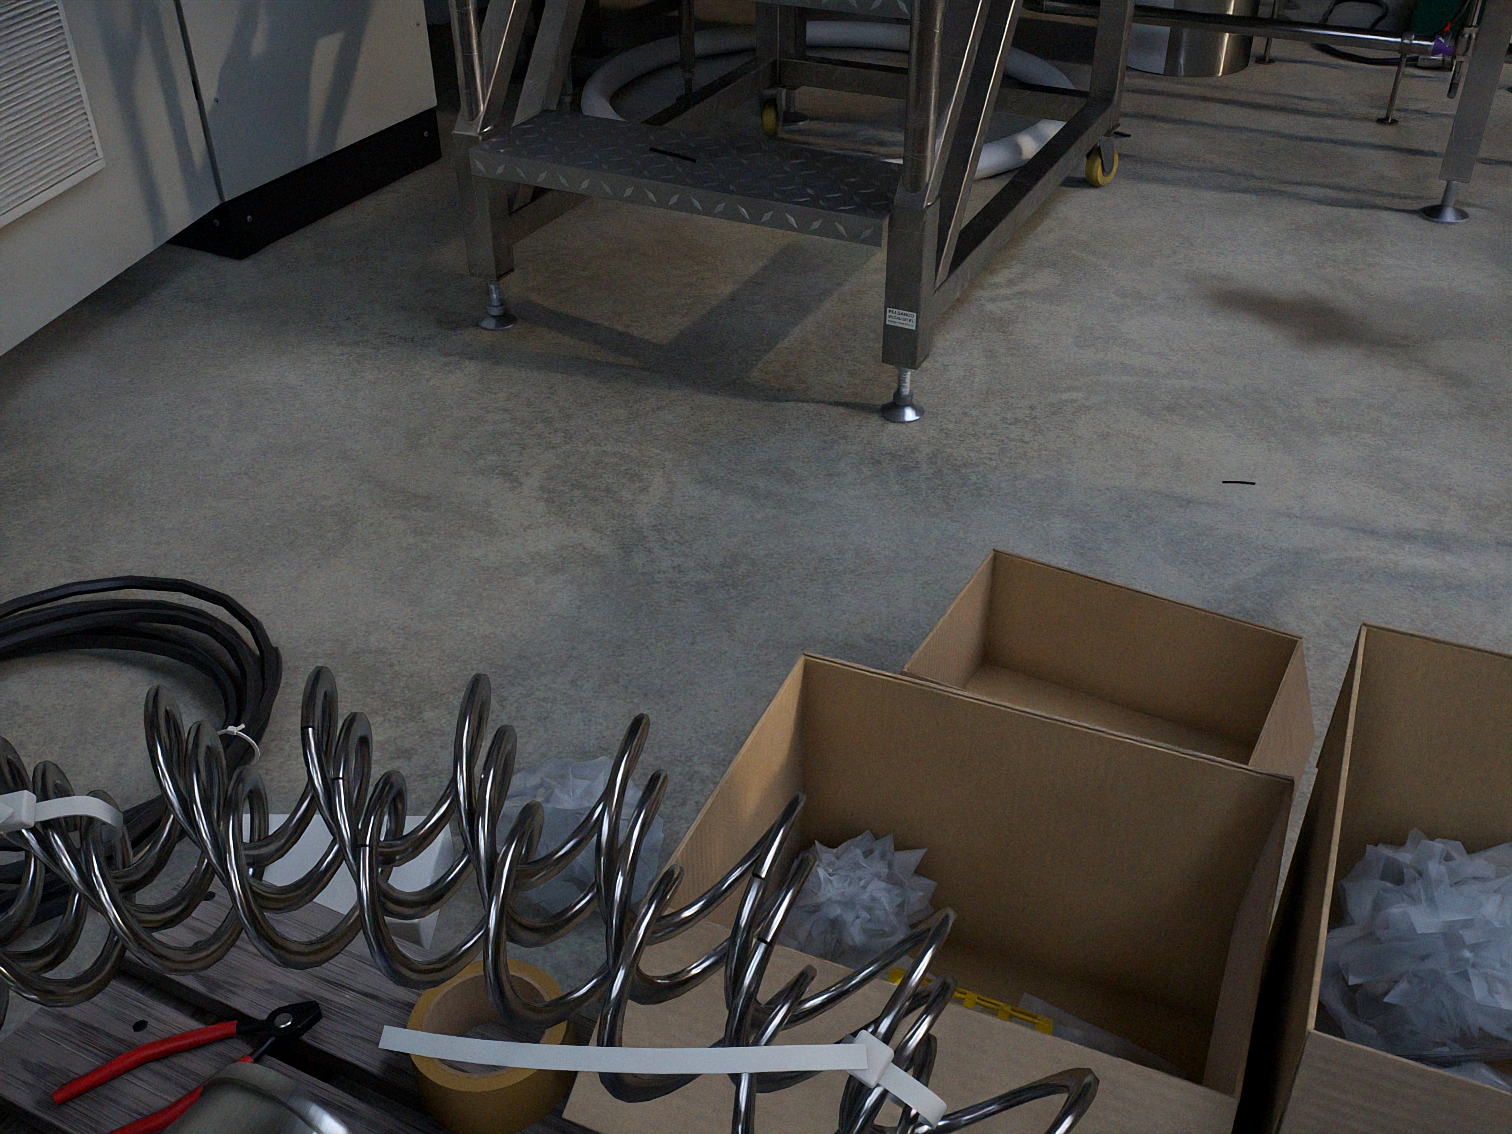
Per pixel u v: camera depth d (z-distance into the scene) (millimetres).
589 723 1420
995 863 1119
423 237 2467
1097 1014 1125
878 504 1750
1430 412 1931
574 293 2271
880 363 2062
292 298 2262
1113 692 1426
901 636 1533
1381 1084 687
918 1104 506
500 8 1995
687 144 1985
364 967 994
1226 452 1848
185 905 672
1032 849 1096
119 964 682
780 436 1890
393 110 2633
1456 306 2208
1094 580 1371
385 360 2081
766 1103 817
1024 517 1724
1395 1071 682
